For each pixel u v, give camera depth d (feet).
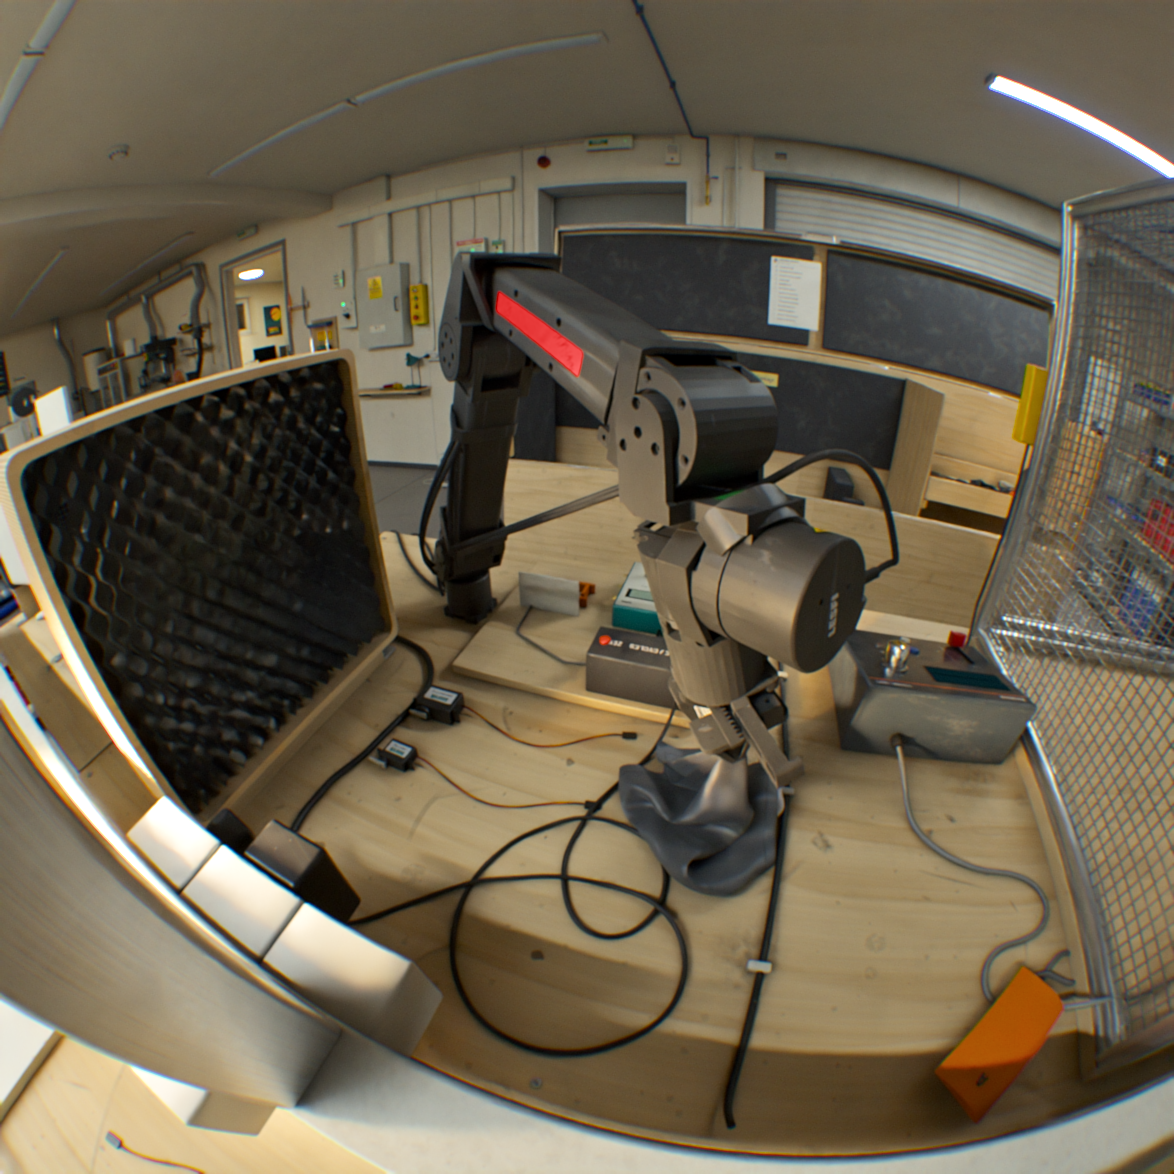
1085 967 0.548
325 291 11.074
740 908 1.033
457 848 1.205
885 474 6.118
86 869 0.189
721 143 6.927
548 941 0.982
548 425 7.182
